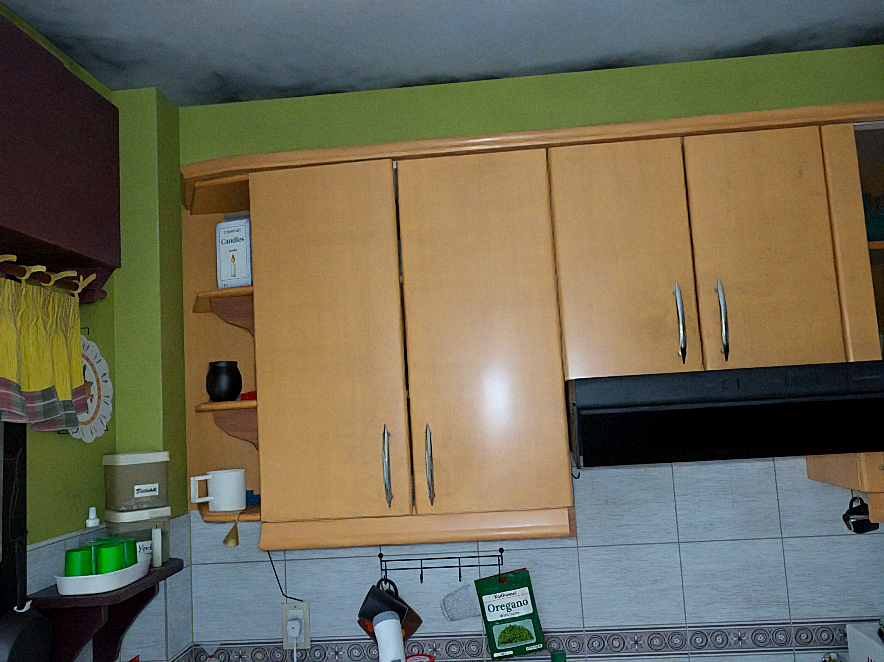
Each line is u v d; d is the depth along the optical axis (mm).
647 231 1688
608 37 1868
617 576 1903
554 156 1722
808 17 1827
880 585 1852
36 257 1448
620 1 1702
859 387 1438
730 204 1680
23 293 1359
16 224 1232
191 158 2113
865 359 1624
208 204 1972
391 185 1731
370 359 1696
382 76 2011
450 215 1727
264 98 2105
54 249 1393
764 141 1688
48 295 1436
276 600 1963
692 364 1651
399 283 1716
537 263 1701
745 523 1892
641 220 1692
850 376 1441
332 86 2054
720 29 1861
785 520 1885
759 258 1663
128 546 1589
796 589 1866
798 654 1851
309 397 1705
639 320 1670
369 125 2082
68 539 1655
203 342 2035
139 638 1838
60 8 1596
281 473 1695
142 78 1940
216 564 1985
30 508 1543
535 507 1647
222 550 1987
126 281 1941
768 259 1661
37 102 1313
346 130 2086
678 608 1884
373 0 1637
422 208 1734
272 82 2008
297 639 1942
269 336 1730
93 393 1786
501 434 1668
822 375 1445
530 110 2050
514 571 1903
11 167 1229
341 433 1687
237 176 1794
